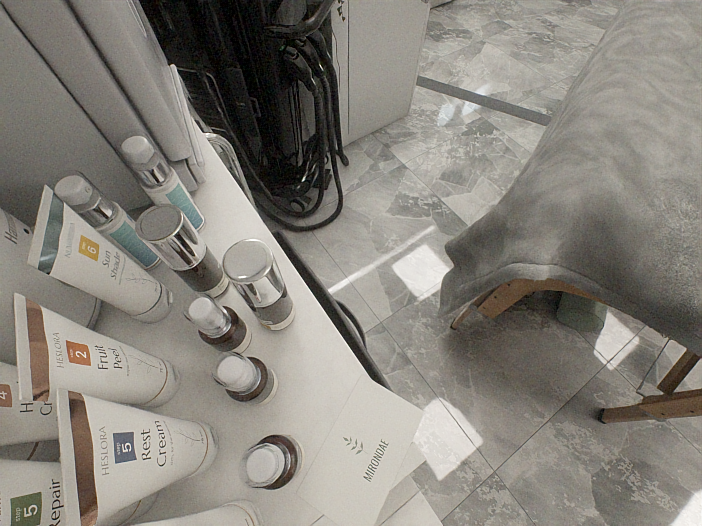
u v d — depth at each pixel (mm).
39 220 200
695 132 599
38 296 244
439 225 1473
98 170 314
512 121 1805
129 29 256
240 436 270
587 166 544
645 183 516
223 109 1076
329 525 241
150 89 282
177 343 307
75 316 279
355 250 1413
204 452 238
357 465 259
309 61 1034
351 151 1697
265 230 368
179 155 345
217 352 303
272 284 237
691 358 818
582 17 2356
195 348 305
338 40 1242
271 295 246
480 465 1032
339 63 1321
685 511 965
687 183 535
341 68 1345
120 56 253
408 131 1767
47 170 294
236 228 369
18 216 318
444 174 1619
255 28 860
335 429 271
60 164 295
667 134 581
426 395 1133
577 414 1100
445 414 1104
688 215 504
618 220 516
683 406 771
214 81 986
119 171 324
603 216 523
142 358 246
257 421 275
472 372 1169
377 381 338
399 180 1601
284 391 287
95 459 153
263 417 277
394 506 270
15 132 259
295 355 302
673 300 516
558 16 2360
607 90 659
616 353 1196
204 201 388
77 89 252
